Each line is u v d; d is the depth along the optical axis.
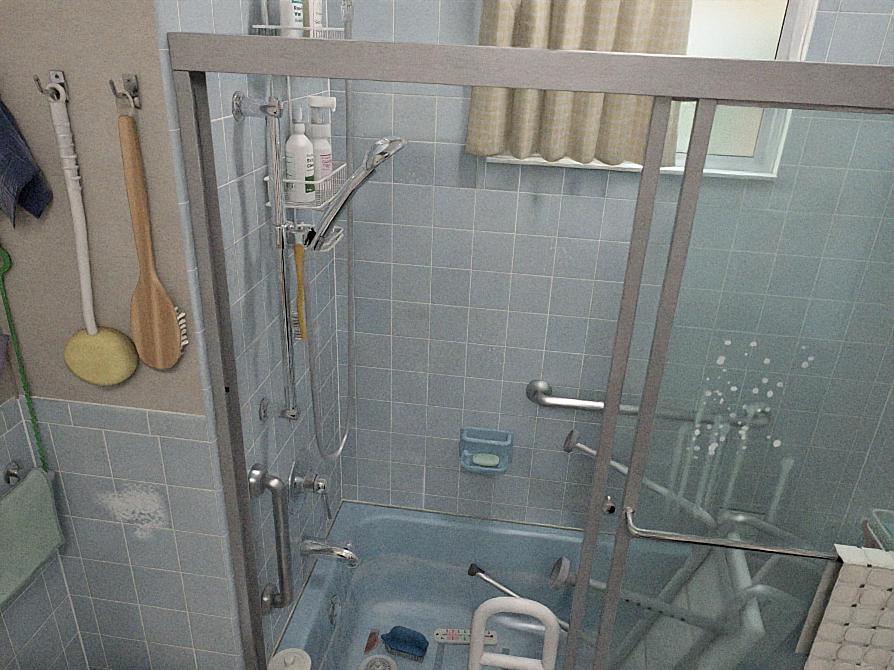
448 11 1.565
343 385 2.026
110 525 1.342
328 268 1.819
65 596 1.434
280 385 1.535
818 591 1.156
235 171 1.203
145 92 0.978
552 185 1.695
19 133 1.010
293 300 1.569
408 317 1.903
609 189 1.680
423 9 1.571
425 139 1.693
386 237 1.814
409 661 2.032
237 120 1.183
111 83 0.924
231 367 1.228
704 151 0.921
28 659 1.338
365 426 2.076
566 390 1.927
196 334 1.130
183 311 1.121
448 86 1.633
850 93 0.858
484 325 1.880
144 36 0.945
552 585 1.361
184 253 1.076
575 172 1.674
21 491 1.175
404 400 2.018
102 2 0.934
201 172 1.073
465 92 1.633
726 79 0.871
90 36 0.956
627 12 1.459
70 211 1.074
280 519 1.445
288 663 1.609
